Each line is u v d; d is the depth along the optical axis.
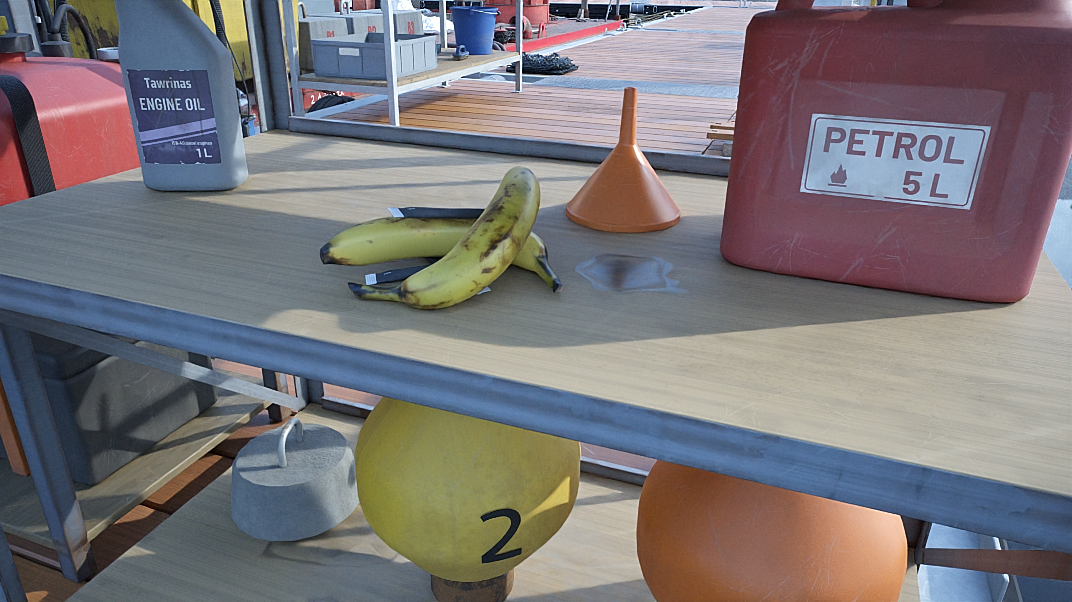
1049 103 0.501
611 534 1.019
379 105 4.417
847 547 0.640
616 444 0.443
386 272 0.588
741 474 0.420
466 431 0.747
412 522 0.748
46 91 0.946
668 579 0.692
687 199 0.809
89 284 0.577
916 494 0.387
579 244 0.674
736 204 0.607
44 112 0.926
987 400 0.438
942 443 0.398
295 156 0.964
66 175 0.963
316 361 0.507
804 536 0.637
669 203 0.730
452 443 0.745
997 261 0.547
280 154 0.973
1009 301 0.560
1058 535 0.368
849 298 0.571
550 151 0.966
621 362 0.474
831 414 0.422
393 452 0.764
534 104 4.515
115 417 1.094
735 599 0.642
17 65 0.982
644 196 0.712
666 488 0.721
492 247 0.541
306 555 0.976
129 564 0.957
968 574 1.043
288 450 1.048
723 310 0.548
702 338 0.506
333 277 0.596
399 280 0.592
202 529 1.018
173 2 0.744
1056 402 0.437
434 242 0.602
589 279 0.599
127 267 0.610
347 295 0.564
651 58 6.850
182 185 0.800
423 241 0.600
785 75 0.553
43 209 0.747
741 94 0.581
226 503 1.067
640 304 0.556
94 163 0.998
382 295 0.545
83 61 1.052
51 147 0.938
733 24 11.084
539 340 0.501
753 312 0.546
